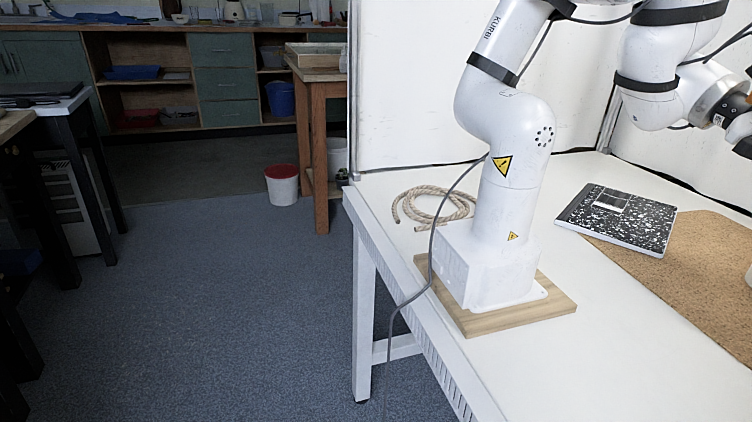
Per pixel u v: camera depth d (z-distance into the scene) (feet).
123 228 7.077
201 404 4.328
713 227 2.728
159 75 10.957
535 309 1.892
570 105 3.739
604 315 1.950
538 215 2.802
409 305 2.000
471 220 2.105
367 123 3.176
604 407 1.513
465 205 2.827
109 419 4.142
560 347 1.762
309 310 5.636
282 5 12.300
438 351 1.729
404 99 3.207
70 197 5.947
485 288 1.809
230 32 10.259
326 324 5.417
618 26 3.574
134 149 10.596
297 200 8.469
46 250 5.455
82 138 10.452
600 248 2.446
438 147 3.491
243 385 4.551
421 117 3.316
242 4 11.941
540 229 2.637
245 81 10.910
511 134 1.607
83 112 5.911
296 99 7.611
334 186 7.621
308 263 6.580
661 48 1.671
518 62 1.919
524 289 1.910
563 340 1.798
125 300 5.666
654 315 1.964
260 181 9.202
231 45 10.402
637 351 1.759
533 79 3.467
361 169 3.346
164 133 11.048
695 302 2.043
